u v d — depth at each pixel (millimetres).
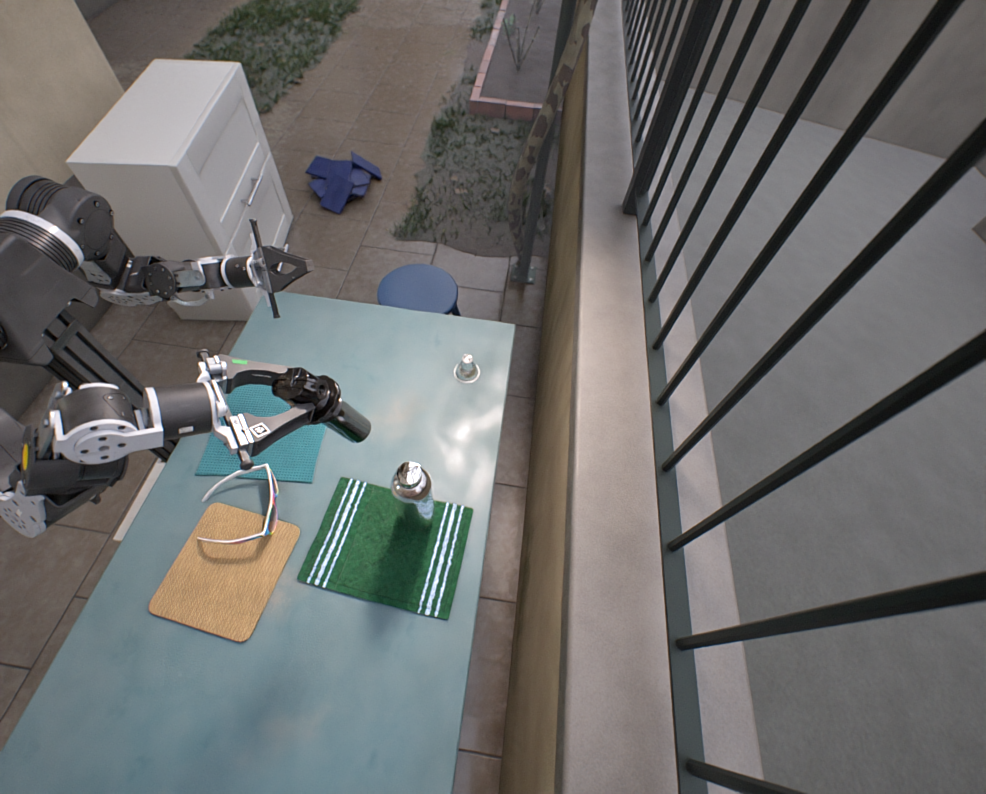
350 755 702
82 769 681
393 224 2552
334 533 881
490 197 2672
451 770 697
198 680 747
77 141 1869
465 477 959
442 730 723
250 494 921
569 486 766
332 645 781
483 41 3958
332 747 706
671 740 559
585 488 735
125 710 721
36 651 1379
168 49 3641
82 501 529
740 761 551
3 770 677
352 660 770
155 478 1206
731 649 617
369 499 921
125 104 1694
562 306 1442
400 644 786
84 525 1588
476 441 1007
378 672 763
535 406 1880
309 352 1123
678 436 795
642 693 585
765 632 394
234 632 783
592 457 766
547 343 1764
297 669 760
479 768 1269
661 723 568
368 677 758
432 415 1039
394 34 3972
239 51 3665
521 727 1018
